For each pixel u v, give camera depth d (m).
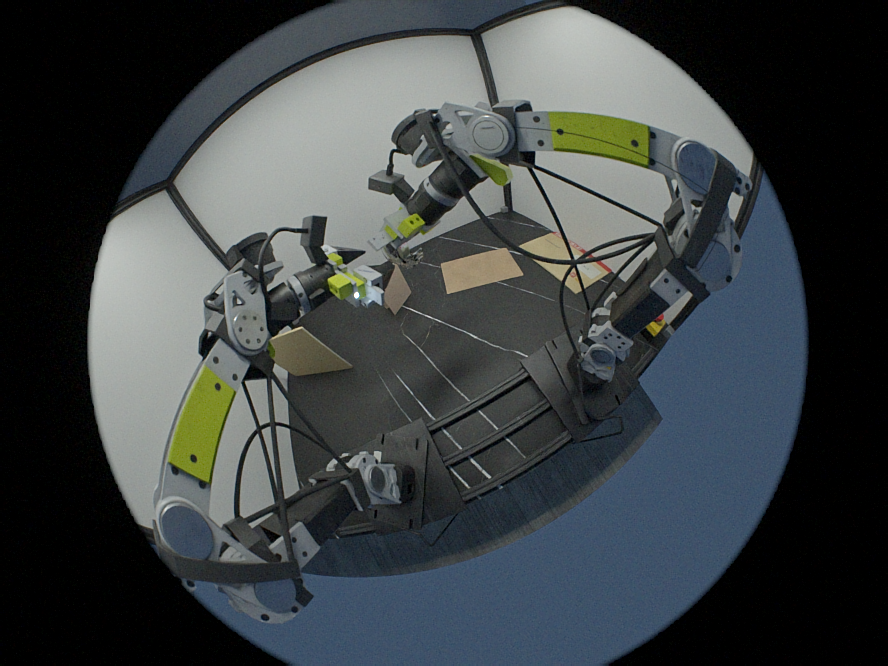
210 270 0.355
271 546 0.064
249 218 0.405
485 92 0.374
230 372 0.107
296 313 0.214
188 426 0.050
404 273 0.768
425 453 0.385
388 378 0.541
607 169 0.322
